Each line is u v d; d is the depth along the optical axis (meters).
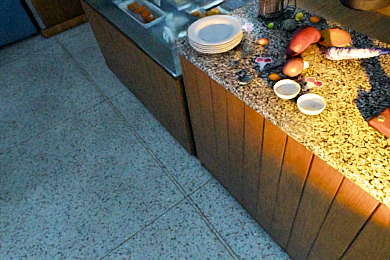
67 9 3.295
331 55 1.042
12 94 2.742
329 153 0.823
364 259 0.974
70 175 2.075
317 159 0.897
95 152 2.183
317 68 1.054
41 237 1.805
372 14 1.311
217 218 1.744
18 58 3.123
